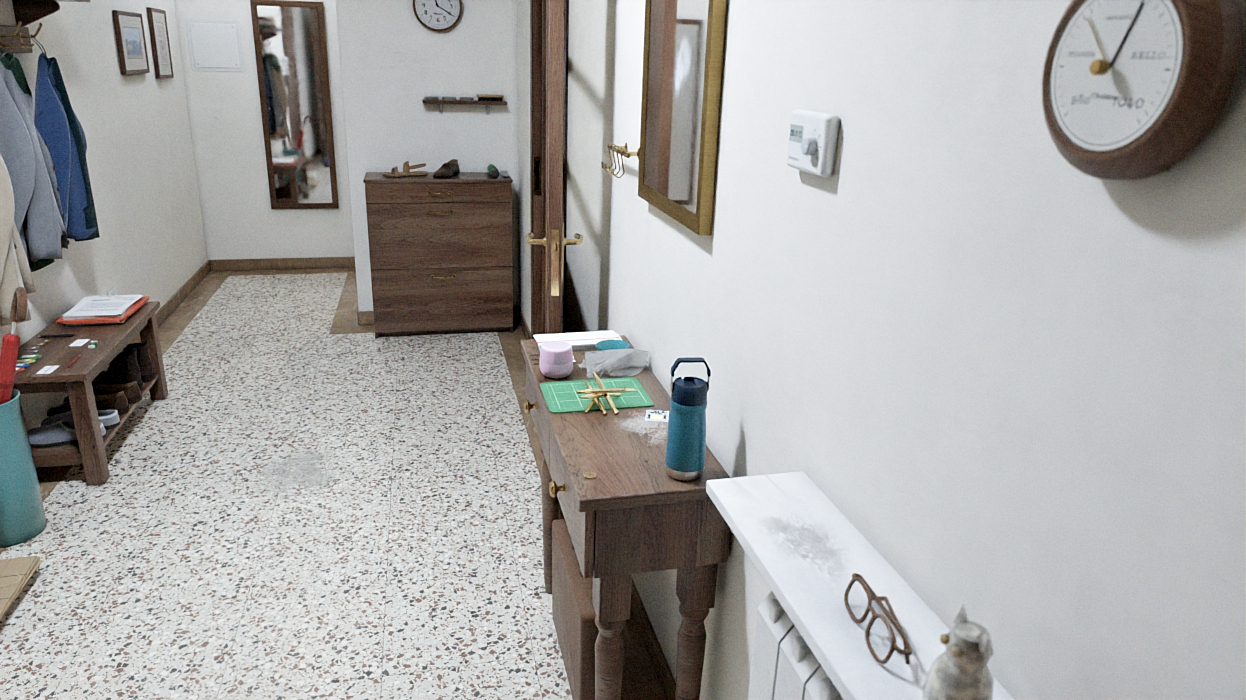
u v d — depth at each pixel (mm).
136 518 2767
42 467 3071
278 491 2975
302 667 2130
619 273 2395
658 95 1842
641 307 2168
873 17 1008
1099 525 699
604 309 2620
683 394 1470
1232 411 576
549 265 2393
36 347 3023
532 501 2976
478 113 4591
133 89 4421
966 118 846
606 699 1653
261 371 4069
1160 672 644
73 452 2929
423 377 4072
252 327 4702
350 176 4533
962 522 884
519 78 4492
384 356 4332
